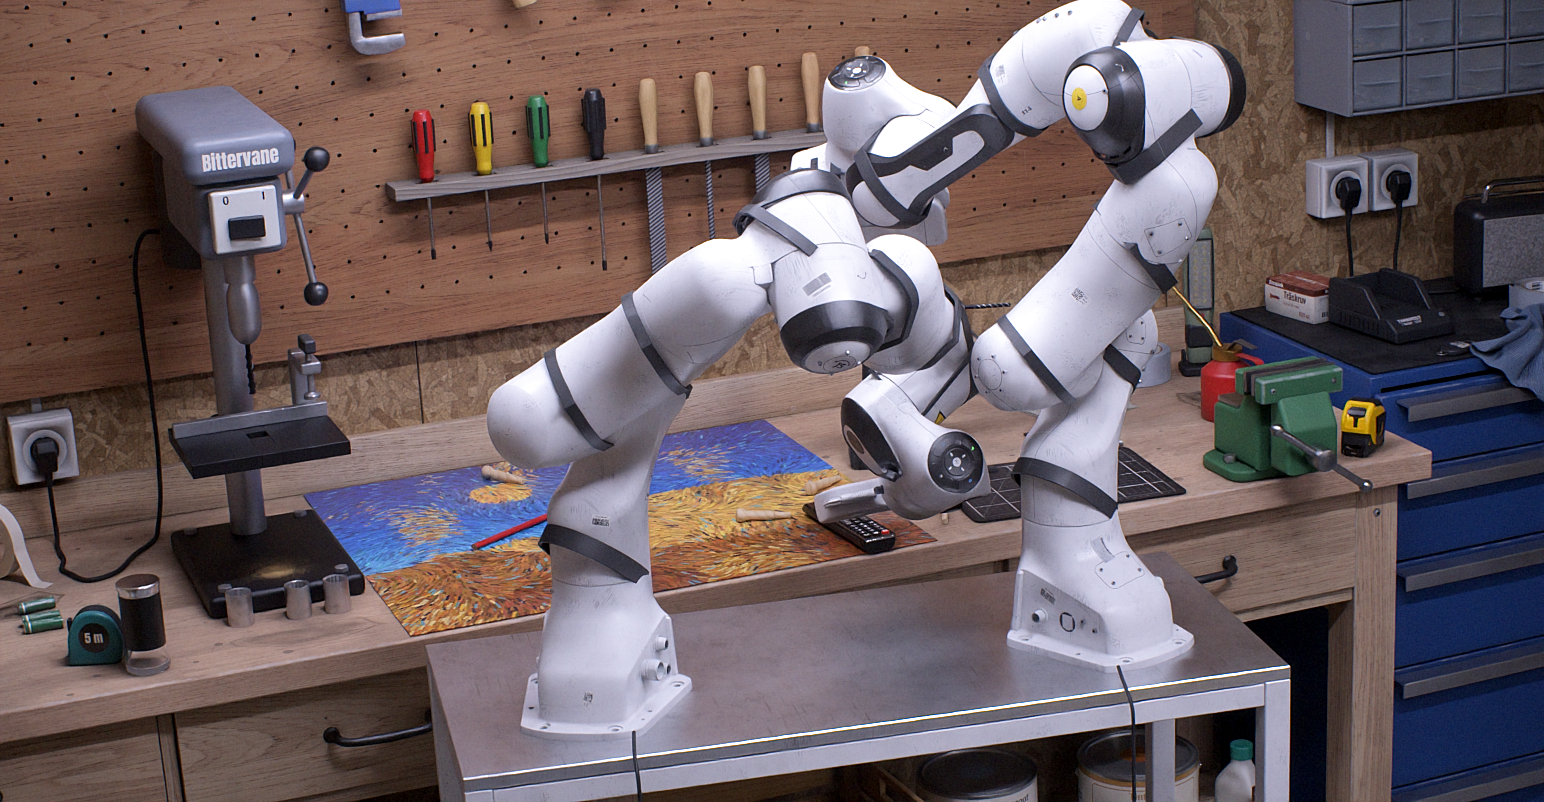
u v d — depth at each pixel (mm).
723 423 4114
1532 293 4217
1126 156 2908
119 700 3230
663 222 3950
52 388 3735
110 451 3814
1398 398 3998
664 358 2869
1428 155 4460
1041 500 3136
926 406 3179
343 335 3863
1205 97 2931
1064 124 4178
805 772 4139
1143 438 3940
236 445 3461
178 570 3628
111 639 3300
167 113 3477
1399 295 4262
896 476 3172
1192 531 3742
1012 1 4097
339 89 3773
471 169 3868
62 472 3747
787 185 2848
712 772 2961
